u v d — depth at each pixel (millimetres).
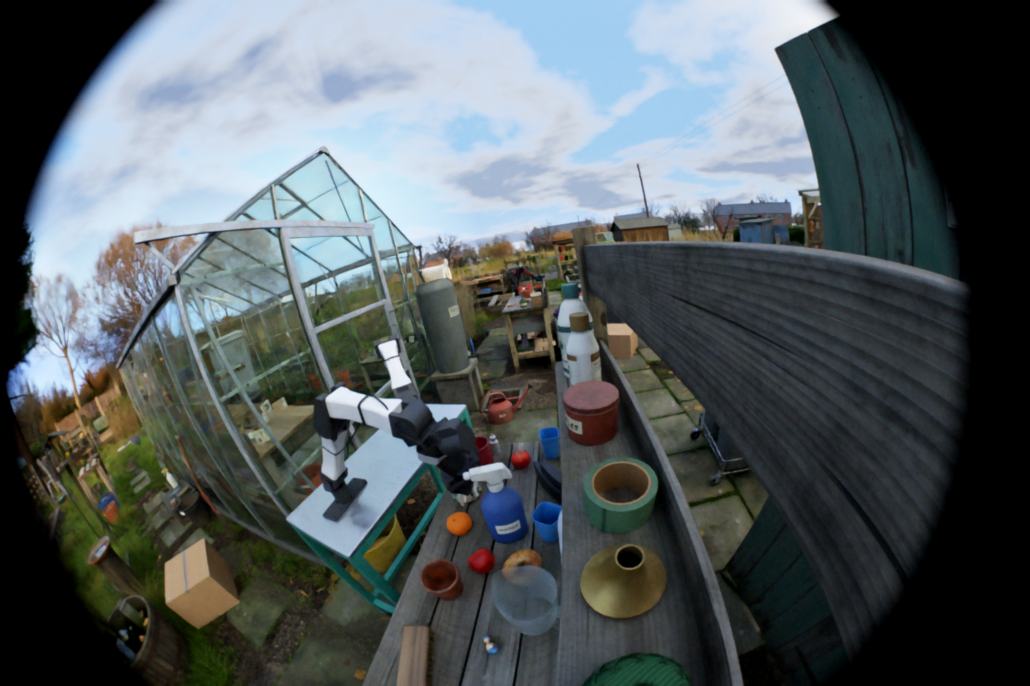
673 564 204
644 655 99
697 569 162
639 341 3637
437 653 345
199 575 736
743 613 526
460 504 772
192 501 1522
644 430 371
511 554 552
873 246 192
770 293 87
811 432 63
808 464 62
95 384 8057
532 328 3362
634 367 2975
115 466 2158
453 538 652
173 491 1580
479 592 486
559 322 644
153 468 2294
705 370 164
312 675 553
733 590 647
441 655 341
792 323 75
